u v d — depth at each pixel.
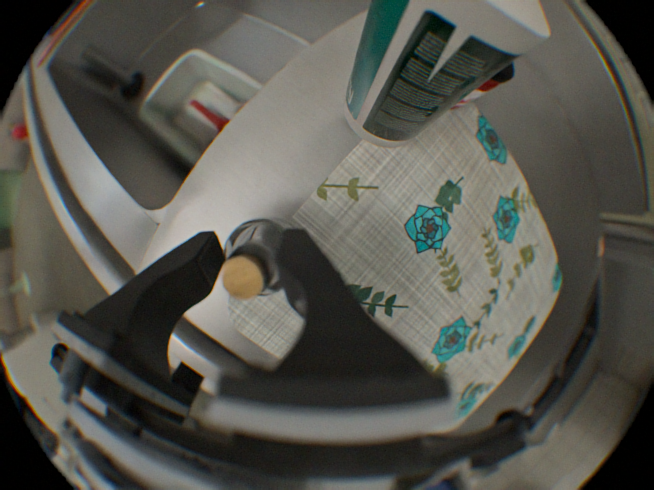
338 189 0.172
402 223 0.182
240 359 0.184
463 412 0.239
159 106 0.331
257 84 0.318
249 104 0.155
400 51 0.064
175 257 0.077
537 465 0.421
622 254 0.193
